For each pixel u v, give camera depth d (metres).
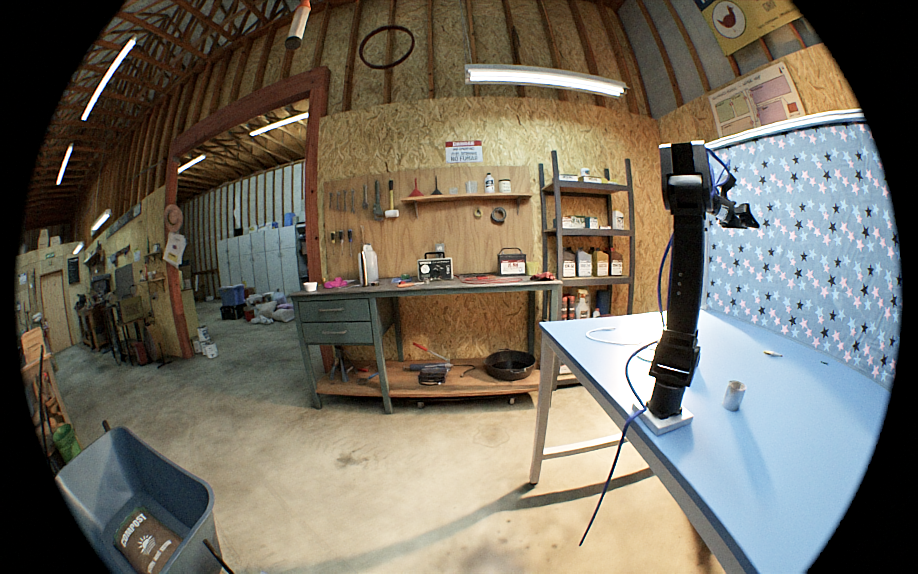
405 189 2.106
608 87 1.447
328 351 2.393
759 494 0.128
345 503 1.003
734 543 0.095
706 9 0.600
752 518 0.105
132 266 2.248
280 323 4.354
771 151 0.436
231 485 0.915
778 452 0.163
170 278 2.281
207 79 1.860
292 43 0.513
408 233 2.172
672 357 0.350
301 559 0.634
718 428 0.289
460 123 2.017
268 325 4.226
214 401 1.694
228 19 1.266
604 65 1.960
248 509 0.804
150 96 2.284
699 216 0.298
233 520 0.700
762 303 0.619
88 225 2.083
